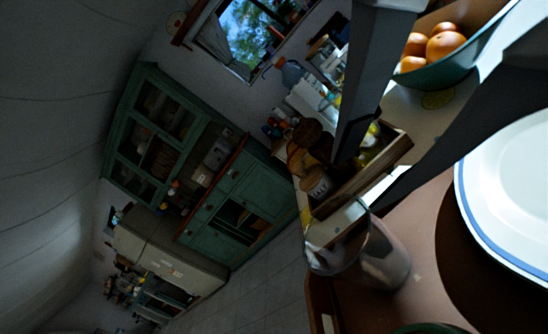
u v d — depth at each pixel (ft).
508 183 0.339
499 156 0.383
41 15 2.280
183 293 9.400
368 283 0.596
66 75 2.948
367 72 0.191
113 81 4.679
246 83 5.815
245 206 5.881
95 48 3.201
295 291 4.064
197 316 7.462
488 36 0.485
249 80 6.127
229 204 7.107
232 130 6.268
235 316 5.241
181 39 4.849
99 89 4.269
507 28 0.624
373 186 0.898
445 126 0.699
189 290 7.613
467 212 0.380
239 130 6.047
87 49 3.027
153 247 6.117
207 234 6.461
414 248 0.537
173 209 7.467
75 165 4.943
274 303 4.335
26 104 2.659
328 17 4.793
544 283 0.231
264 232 6.518
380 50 0.171
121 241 6.041
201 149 6.548
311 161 1.377
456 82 0.717
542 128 0.342
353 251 0.741
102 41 3.254
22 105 2.631
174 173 6.002
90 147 5.371
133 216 6.332
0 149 2.794
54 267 6.361
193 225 6.238
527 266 0.245
